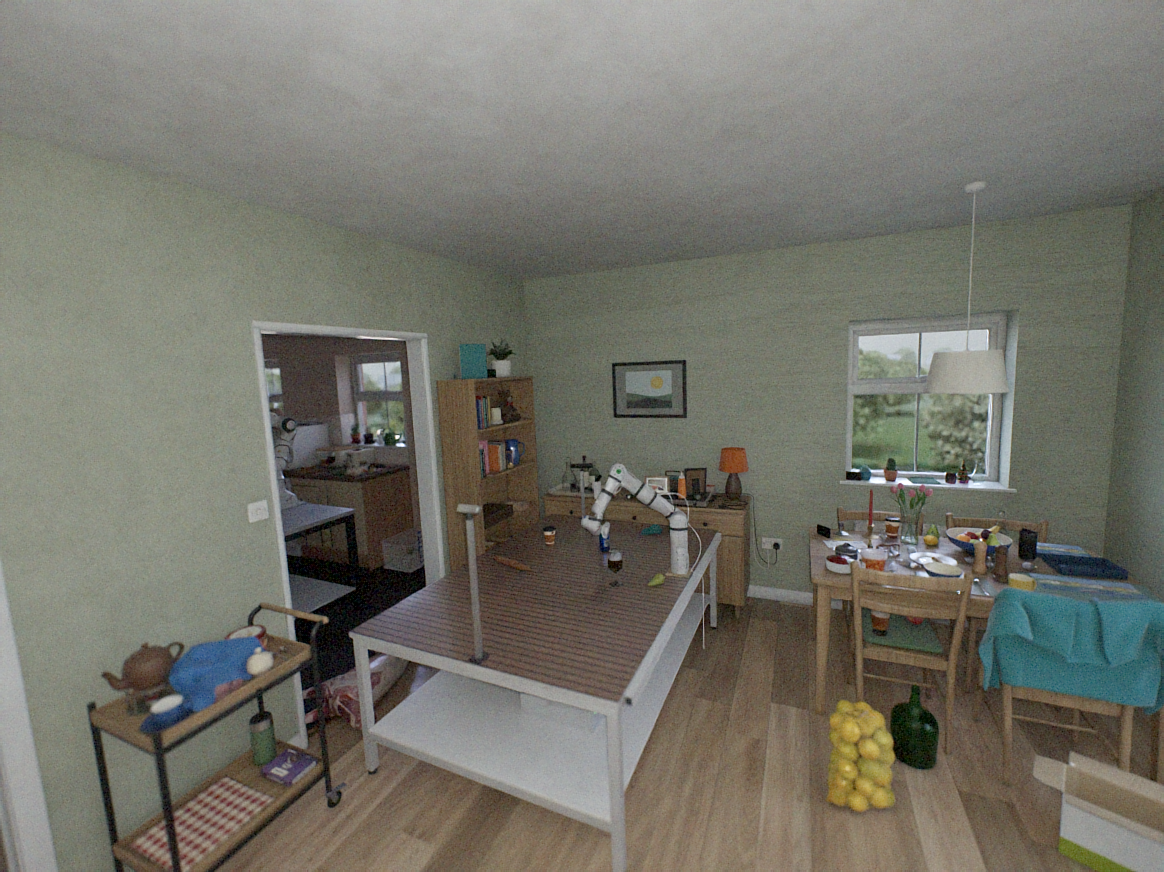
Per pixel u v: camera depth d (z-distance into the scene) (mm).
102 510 1752
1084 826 1753
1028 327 3024
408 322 3101
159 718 1611
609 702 1686
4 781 1543
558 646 2031
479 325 3781
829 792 2042
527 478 4024
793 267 3498
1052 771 1874
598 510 2627
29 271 1581
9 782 1548
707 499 3571
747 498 3717
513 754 2079
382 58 1254
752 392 3712
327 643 3449
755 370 3684
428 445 3285
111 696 1781
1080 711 2251
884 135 1800
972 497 3244
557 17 1133
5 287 1534
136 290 1835
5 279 1534
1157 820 1744
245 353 2196
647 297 3941
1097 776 1846
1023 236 2981
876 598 2399
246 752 2155
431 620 2289
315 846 1950
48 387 1624
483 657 1953
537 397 4452
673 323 3884
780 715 2572
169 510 1938
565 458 4414
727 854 1854
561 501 3971
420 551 3838
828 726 2481
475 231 2806
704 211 2607
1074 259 2903
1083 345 2933
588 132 1688
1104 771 1860
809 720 2528
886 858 1816
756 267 3594
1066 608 1890
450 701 2433
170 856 1704
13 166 1547
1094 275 2877
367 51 1225
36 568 1603
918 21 1195
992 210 2796
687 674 2945
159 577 1910
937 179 2270
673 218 2708
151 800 1894
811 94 1503
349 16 1104
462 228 2739
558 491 4147
